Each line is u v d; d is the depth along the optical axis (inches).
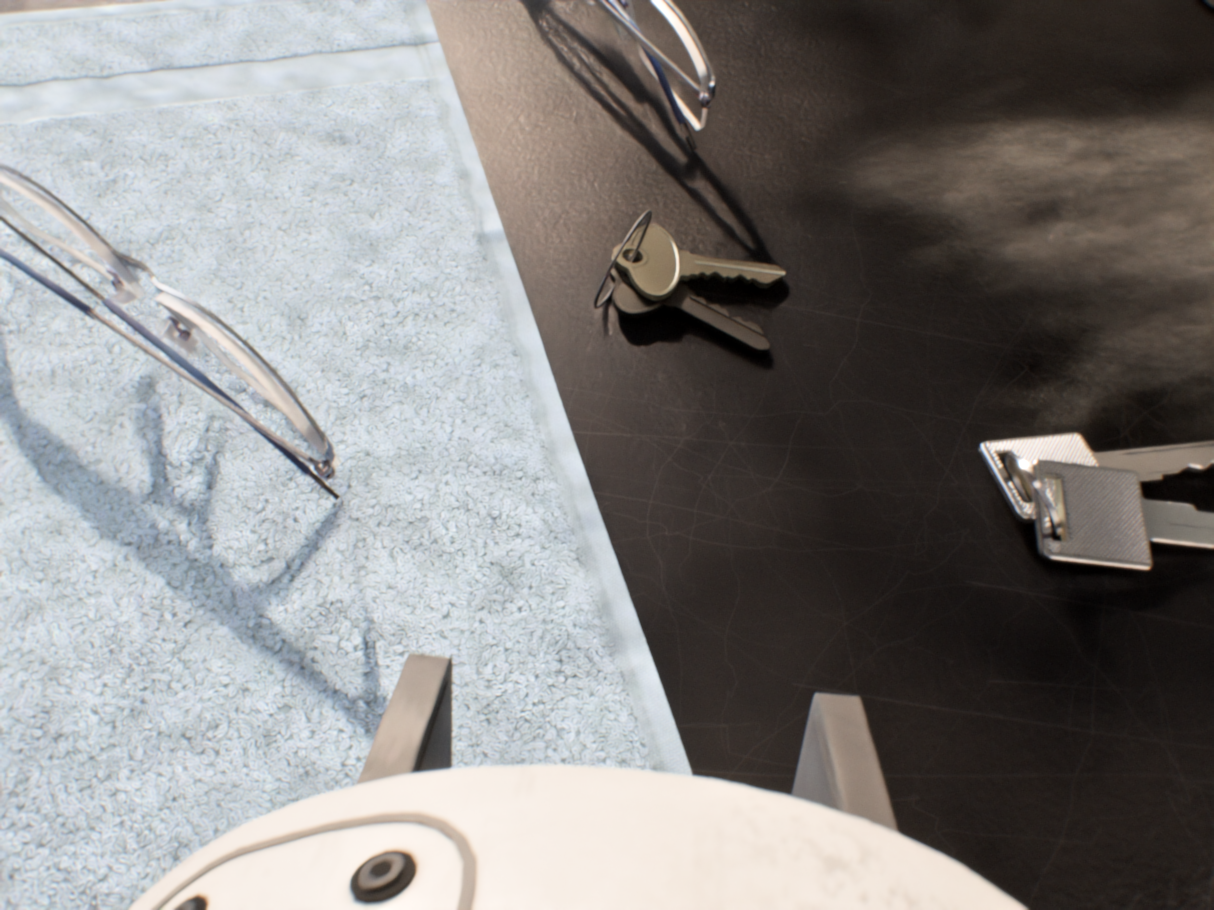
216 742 7.29
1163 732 8.18
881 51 13.44
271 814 2.42
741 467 9.32
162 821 6.95
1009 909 2.28
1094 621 8.72
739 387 9.87
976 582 8.83
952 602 8.70
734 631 8.35
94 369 9.10
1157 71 13.77
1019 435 9.84
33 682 7.42
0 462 8.46
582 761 7.46
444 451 8.93
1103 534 8.90
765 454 9.43
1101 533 8.90
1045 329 10.71
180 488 8.47
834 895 2.01
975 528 9.16
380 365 9.42
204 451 8.70
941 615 8.61
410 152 11.18
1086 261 11.40
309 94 11.60
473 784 2.27
